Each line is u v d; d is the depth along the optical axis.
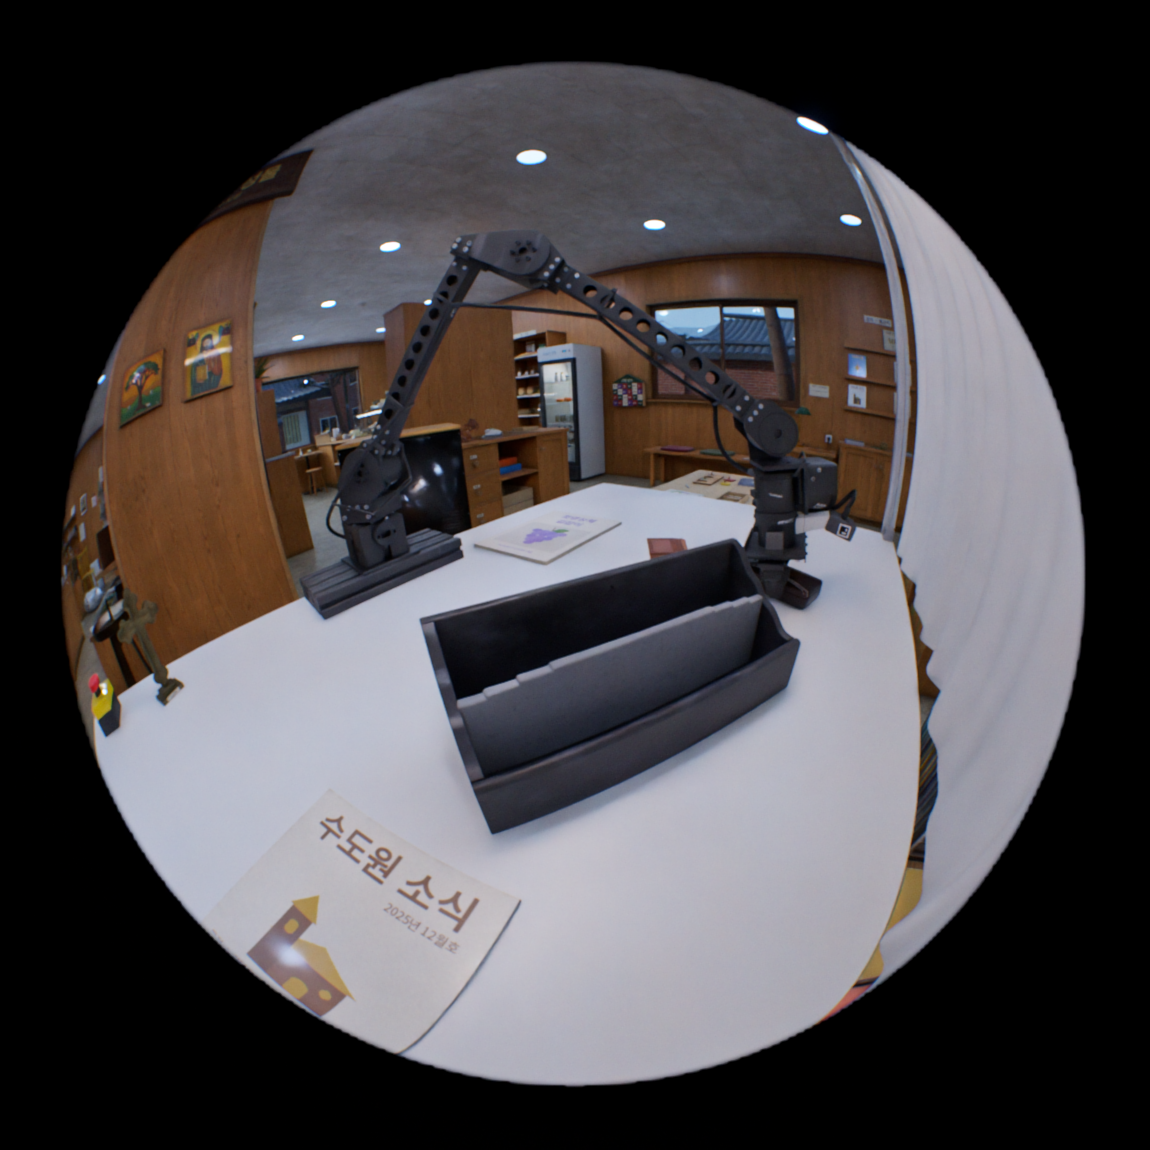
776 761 0.279
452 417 3.131
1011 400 0.130
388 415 0.537
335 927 0.145
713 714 0.302
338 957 0.122
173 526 0.999
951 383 0.311
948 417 0.345
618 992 0.128
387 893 0.181
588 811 0.258
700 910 0.175
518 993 0.128
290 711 0.343
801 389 3.275
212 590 1.204
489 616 0.290
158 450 0.853
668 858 0.216
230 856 0.166
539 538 0.775
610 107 0.845
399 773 0.287
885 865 0.159
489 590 0.595
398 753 0.308
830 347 2.896
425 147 1.078
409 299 4.261
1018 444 0.135
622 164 1.534
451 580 0.634
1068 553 0.063
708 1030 0.086
